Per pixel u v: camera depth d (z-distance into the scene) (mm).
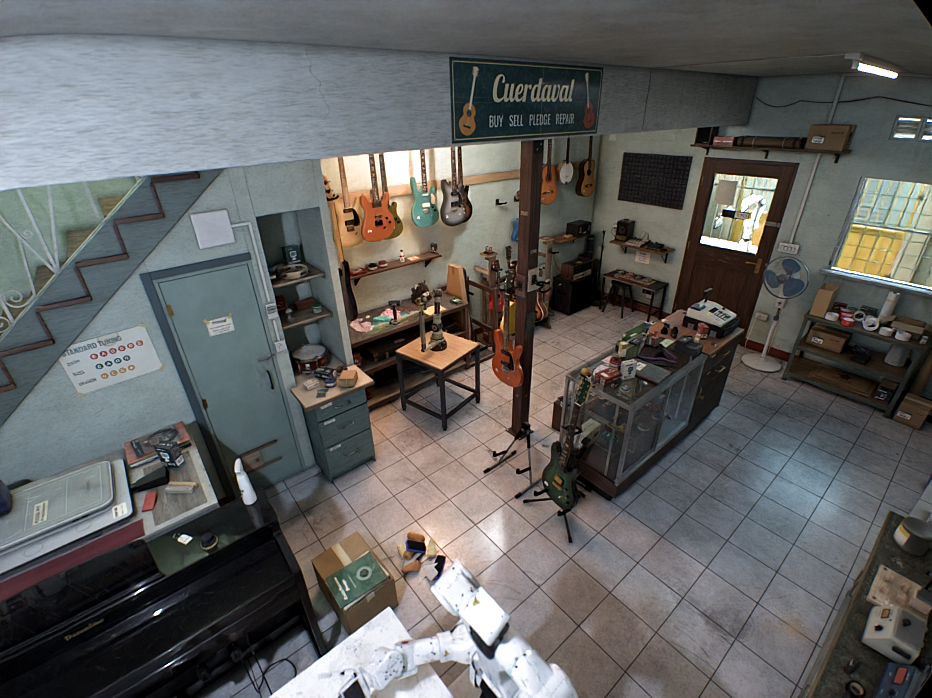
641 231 5800
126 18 1176
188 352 2718
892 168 3744
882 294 4074
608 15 1346
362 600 2355
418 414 4241
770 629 2404
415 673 1637
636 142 5461
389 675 1452
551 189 5274
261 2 1080
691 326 3687
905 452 3580
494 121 2454
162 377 2676
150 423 2726
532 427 4021
